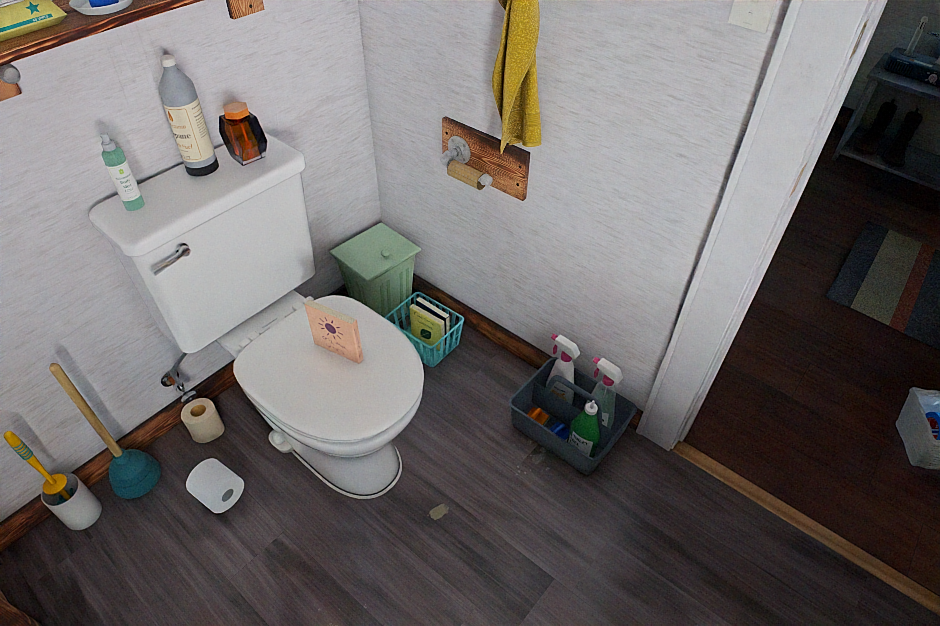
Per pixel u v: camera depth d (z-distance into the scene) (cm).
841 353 203.7
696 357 148.3
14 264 121.5
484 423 181.6
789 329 211.5
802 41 94.8
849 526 159.0
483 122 153.7
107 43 115.7
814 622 141.3
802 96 99.6
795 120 102.5
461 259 192.8
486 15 134.5
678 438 174.1
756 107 105.3
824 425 182.5
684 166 123.5
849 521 160.0
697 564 151.8
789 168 107.9
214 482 153.9
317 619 140.9
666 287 144.4
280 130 159.4
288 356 142.3
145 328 155.4
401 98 168.9
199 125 127.7
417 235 201.6
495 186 161.3
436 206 186.0
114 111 123.3
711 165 119.4
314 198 181.1
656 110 120.6
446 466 171.0
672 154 123.8
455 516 160.4
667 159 125.2
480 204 172.1
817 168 289.7
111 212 125.1
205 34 130.7
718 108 112.0
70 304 135.7
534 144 140.0
